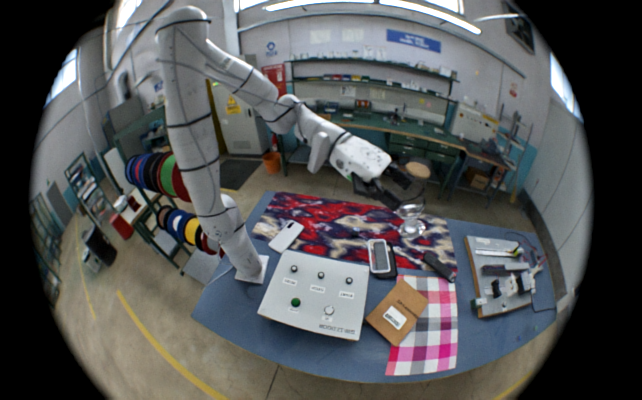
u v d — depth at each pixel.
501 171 1.684
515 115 0.998
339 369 0.349
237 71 0.251
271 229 0.761
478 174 1.789
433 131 1.733
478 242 0.567
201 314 0.466
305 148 2.804
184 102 0.193
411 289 0.510
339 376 0.331
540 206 1.150
